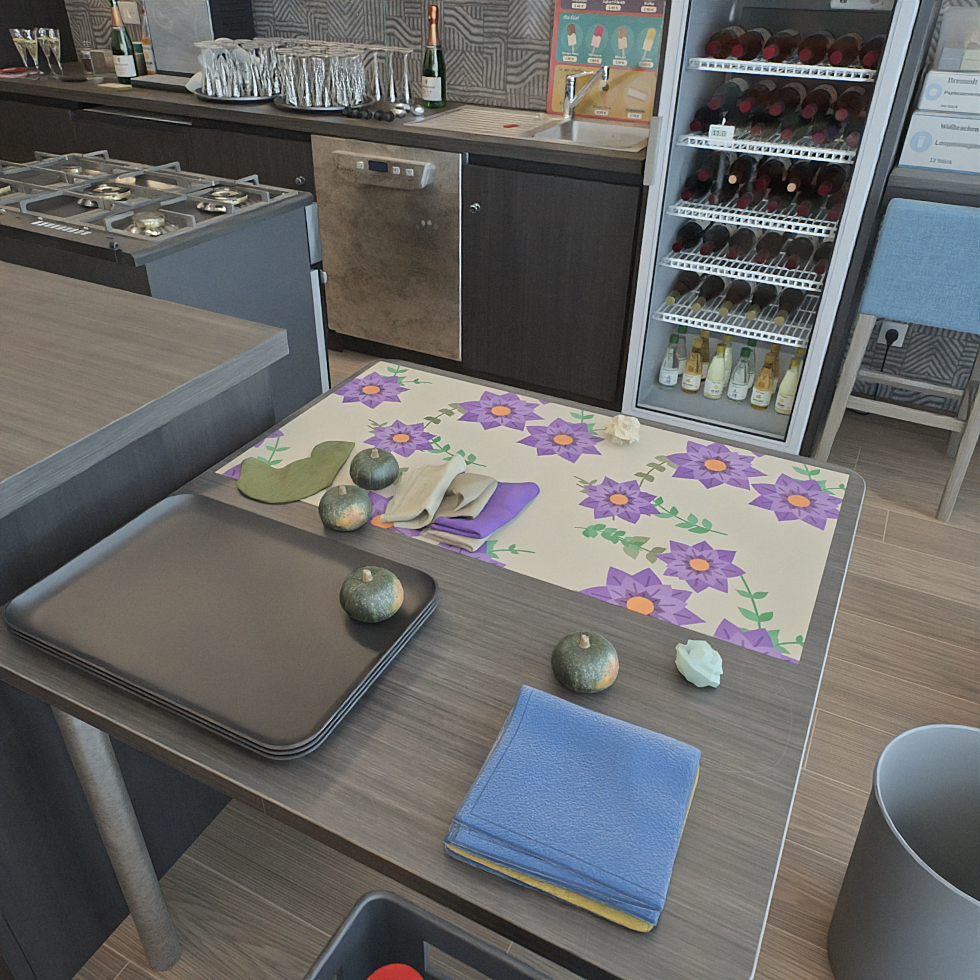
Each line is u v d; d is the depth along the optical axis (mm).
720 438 1376
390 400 1466
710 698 901
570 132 2937
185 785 1502
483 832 732
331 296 3220
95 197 2009
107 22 3812
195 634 942
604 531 1151
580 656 882
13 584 1063
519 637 974
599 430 1390
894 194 2259
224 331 1383
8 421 1117
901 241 2186
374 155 2832
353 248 3063
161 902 1301
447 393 1493
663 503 1212
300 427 1380
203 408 1286
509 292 2858
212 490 1221
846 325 2497
